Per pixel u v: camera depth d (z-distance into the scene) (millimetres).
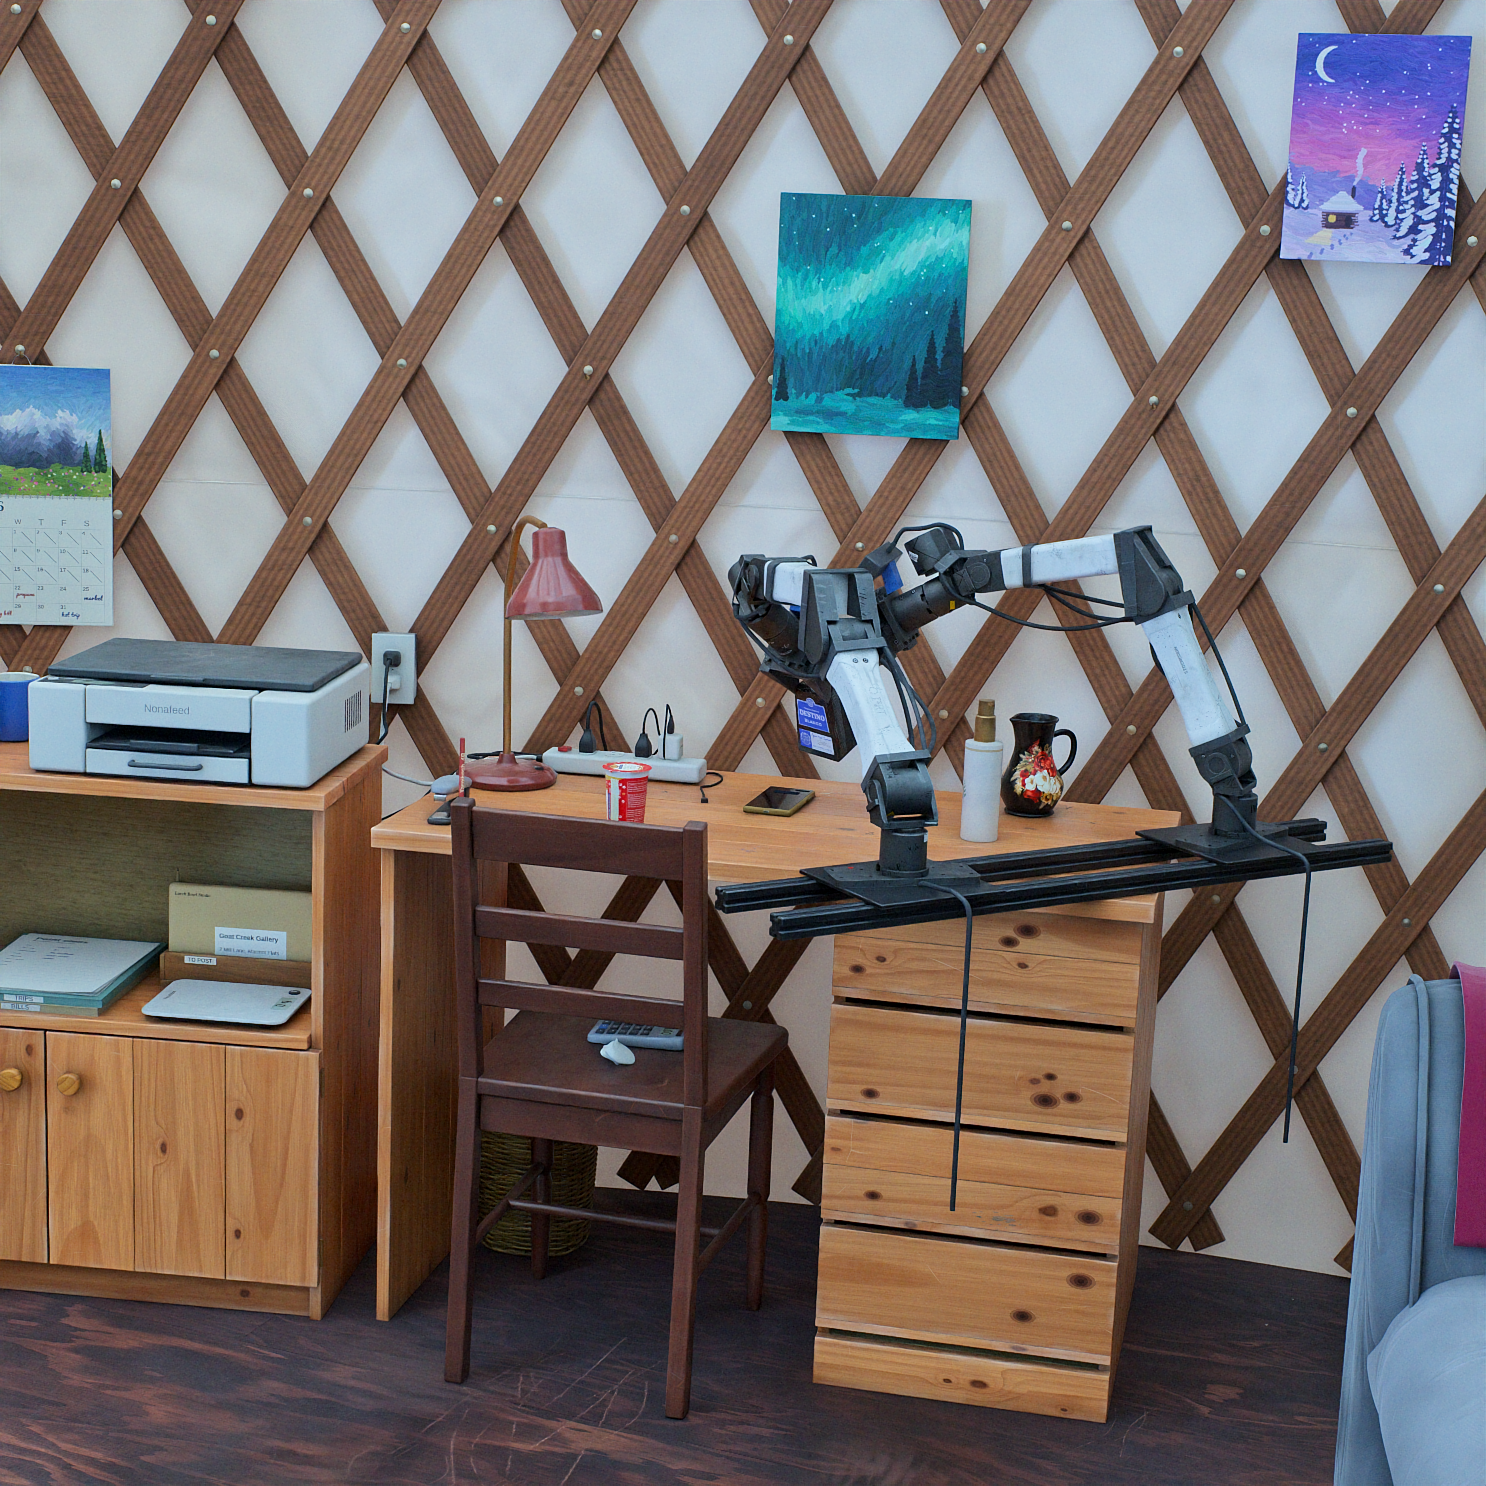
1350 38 3791
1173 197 3965
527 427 4192
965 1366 3665
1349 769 4016
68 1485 3343
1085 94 3967
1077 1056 3541
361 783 3896
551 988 3547
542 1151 3993
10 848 4111
